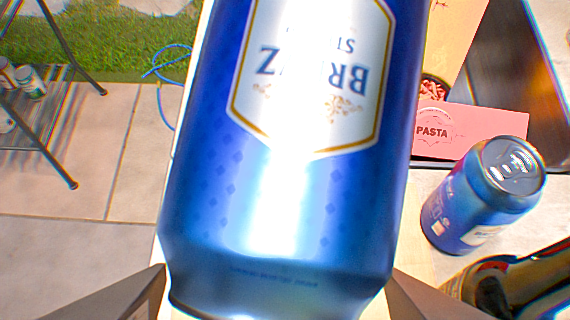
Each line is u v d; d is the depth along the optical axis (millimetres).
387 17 102
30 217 1366
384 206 100
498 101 649
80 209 1387
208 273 93
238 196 91
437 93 668
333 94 95
